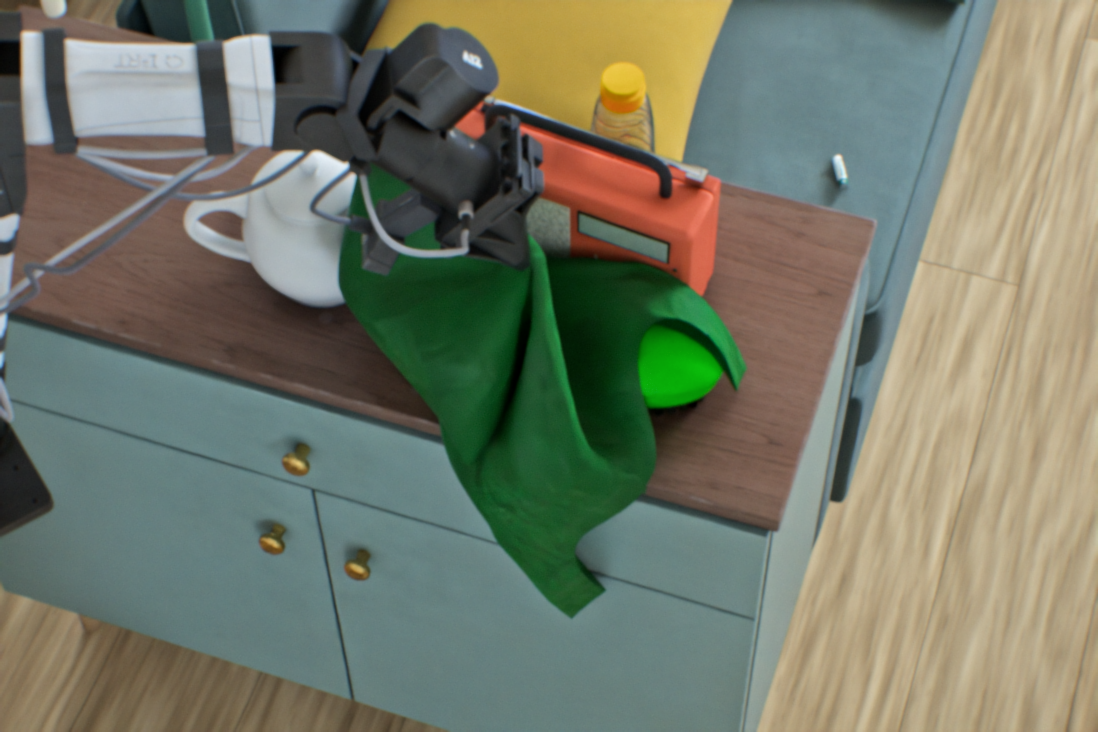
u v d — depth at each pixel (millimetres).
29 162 2028
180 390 1944
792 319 1907
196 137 2041
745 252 1950
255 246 1860
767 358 1884
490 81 1546
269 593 2226
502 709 2260
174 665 2591
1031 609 2609
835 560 2653
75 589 2390
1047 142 3022
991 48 3124
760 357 1885
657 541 1871
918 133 2471
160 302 1932
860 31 2538
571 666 2123
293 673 2371
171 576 2275
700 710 2104
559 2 2412
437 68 1521
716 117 2469
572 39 2383
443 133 1599
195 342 1906
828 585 2633
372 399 1868
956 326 2847
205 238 1902
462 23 2407
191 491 2099
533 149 1628
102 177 2015
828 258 1944
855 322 2170
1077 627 2594
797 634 2596
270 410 1918
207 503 2108
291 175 1840
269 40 1530
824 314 1909
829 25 2545
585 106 2345
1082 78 3088
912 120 2476
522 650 2132
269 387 1903
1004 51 3120
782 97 2483
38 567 2376
